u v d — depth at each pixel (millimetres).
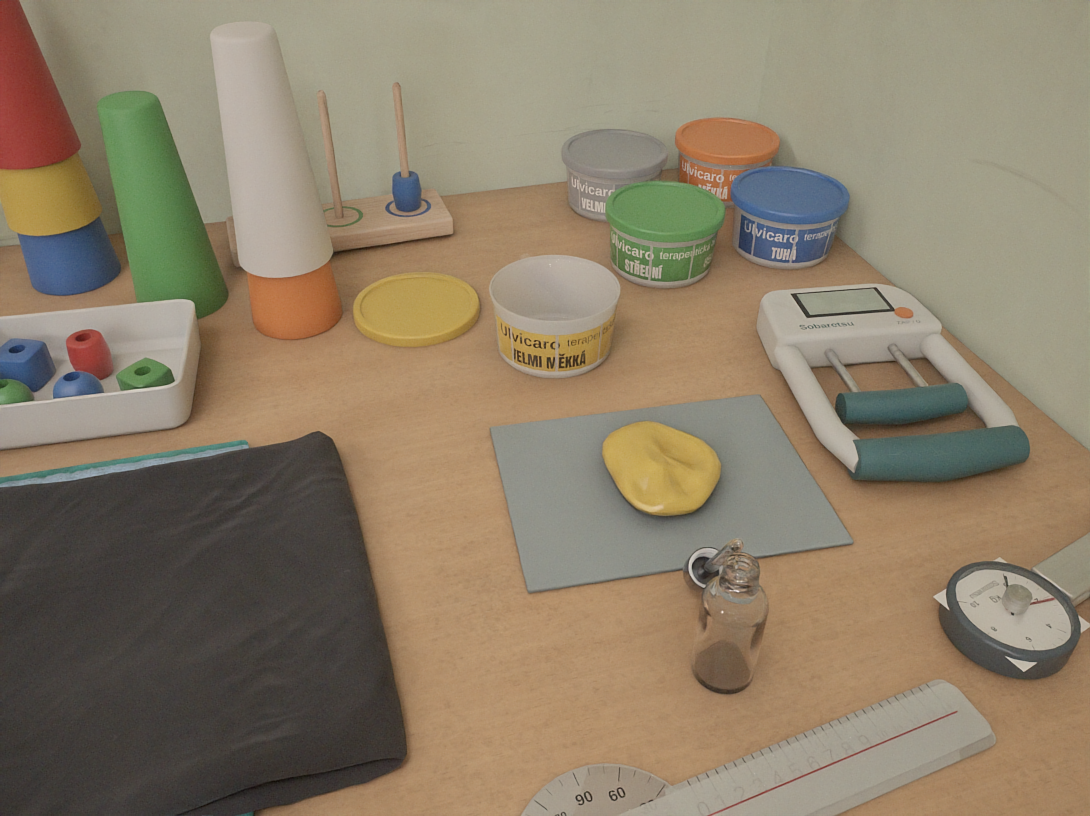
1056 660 464
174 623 487
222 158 852
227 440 621
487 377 680
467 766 432
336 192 826
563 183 956
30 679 458
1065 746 443
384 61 841
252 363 693
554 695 463
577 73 901
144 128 656
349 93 849
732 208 911
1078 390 627
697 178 902
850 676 474
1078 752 441
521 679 471
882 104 779
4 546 525
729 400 655
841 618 504
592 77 908
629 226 754
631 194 805
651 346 715
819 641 491
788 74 913
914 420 625
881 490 586
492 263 819
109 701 444
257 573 515
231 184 657
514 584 521
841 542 545
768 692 466
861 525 561
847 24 807
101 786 409
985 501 578
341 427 633
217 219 884
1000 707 460
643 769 432
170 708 442
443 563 533
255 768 407
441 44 847
